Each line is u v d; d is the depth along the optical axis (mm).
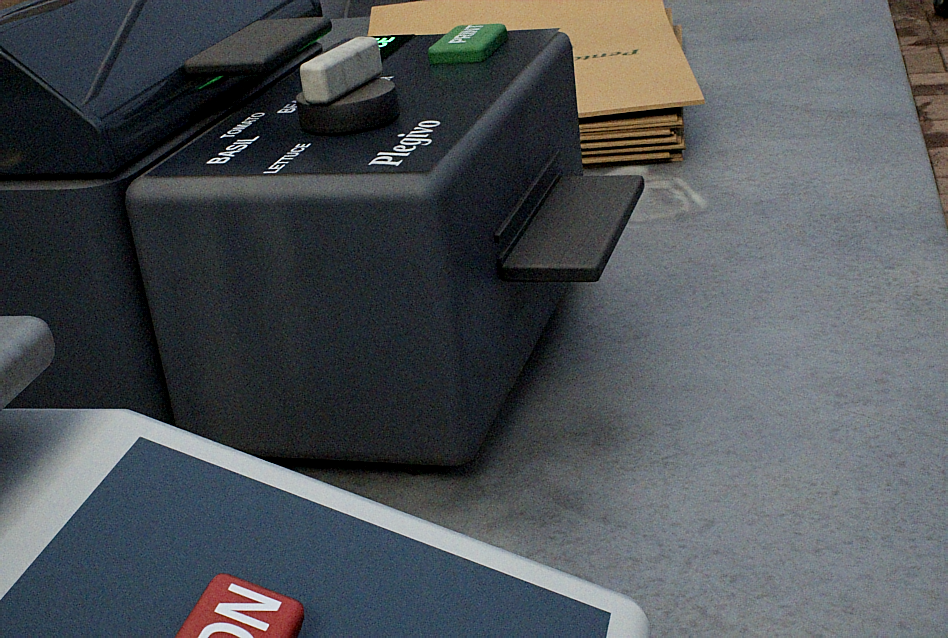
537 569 233
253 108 391
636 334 424
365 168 326
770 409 372
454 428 342
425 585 221
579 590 231
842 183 525
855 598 293
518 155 381
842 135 578
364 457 354
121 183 347
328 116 352
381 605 214
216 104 402
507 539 329
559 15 736
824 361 394
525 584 228
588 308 446
